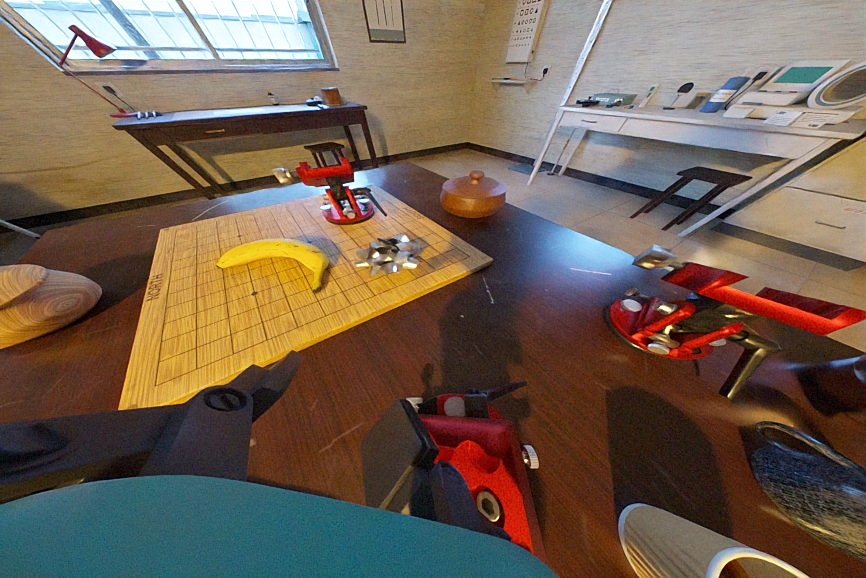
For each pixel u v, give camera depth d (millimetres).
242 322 229
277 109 1556
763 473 146
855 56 1014
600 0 1483
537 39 1849
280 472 154
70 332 241
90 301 253
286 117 1529
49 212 1662
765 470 146
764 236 1363
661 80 1482
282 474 154
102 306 267
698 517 137
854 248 1132
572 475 151
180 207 462
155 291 263
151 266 322
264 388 54
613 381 196
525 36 1860
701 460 156
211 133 1400
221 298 254
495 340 227
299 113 1524
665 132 1264
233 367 194
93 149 1536
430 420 104
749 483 147
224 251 320
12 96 1250
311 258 270
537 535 76
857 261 1168
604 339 226
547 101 2068
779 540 130
